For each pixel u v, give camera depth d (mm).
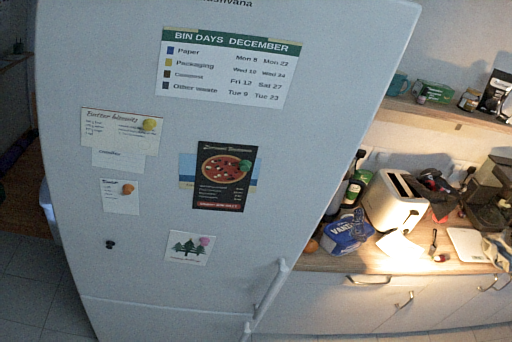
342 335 1843
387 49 587
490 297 1560
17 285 1694
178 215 843
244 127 689
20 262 1836
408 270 1235
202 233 887
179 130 689
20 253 1892
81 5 514
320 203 828
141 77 612
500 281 1450
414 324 1690
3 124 2515
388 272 1235
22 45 2306
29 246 1957
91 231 881
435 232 1431
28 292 1678
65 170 746
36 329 1495
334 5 535
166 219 852
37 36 543
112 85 619
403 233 1381
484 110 1310
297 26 560
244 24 556
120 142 700
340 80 628
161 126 680
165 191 792
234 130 693
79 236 895
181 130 689
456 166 1586
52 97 627
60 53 569
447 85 1289
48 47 559
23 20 2314
